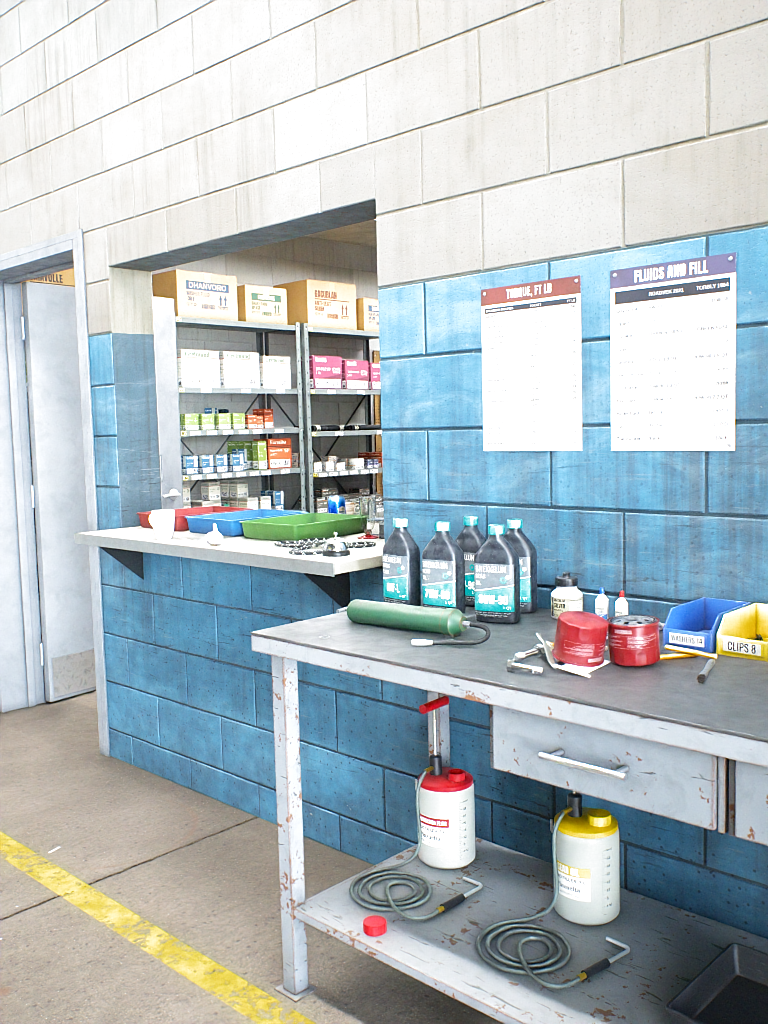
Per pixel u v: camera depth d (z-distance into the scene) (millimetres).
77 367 4873
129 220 3599
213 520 3445
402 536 2439
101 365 3811
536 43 2318
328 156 2844
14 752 4093
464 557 2467
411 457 2707
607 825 2144
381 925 2126
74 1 3732
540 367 2382
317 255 7045
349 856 3017
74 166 3831
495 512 2518
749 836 1476
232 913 2680
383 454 2781
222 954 2472
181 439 6223
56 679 4834
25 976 2394
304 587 3070
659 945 2056
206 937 2557
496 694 1746
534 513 2433
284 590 3140
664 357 2152
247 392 6098
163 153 3408
